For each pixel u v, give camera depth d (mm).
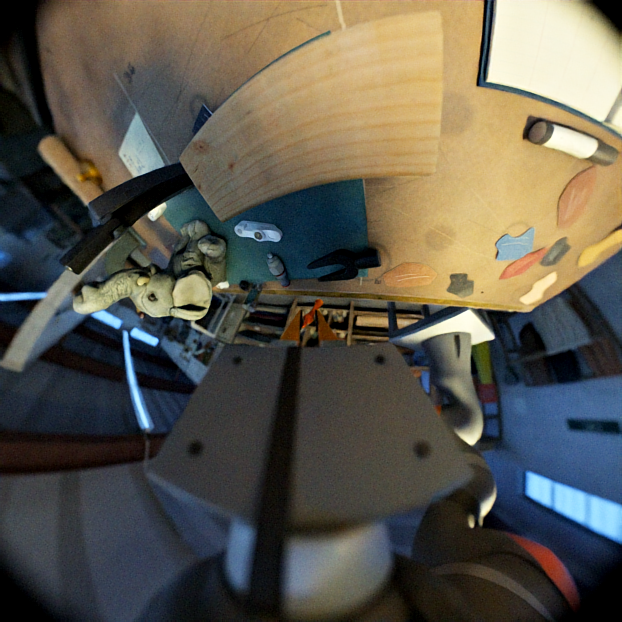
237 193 90
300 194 154
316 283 321
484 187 58
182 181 92
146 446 509
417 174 51
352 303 1781
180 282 182
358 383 58
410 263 198
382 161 52
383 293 289
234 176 76
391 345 81
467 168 56
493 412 723
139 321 3418
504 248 88
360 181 121
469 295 184
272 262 256
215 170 70
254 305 332
